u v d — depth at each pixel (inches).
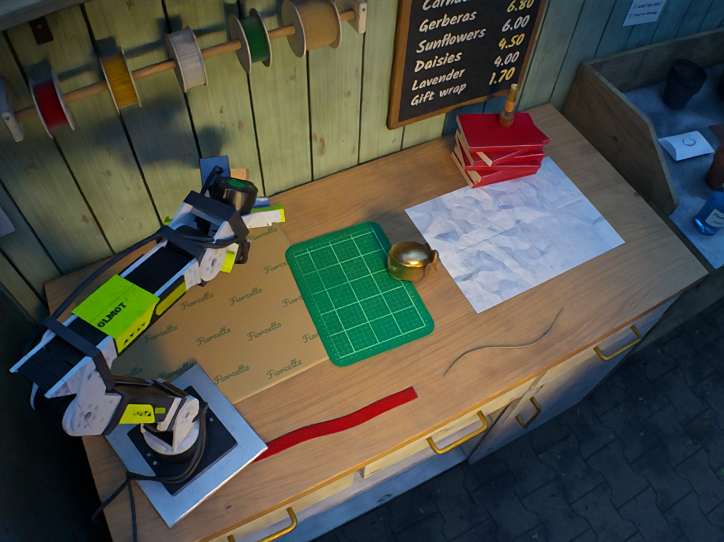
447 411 40.55
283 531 39.69
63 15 29.38
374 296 45.31
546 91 57.86
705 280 55.07
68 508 36.51
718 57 67.57
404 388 41.38
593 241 49.32
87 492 42.20
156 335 42.82
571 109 60.41
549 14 48.48
